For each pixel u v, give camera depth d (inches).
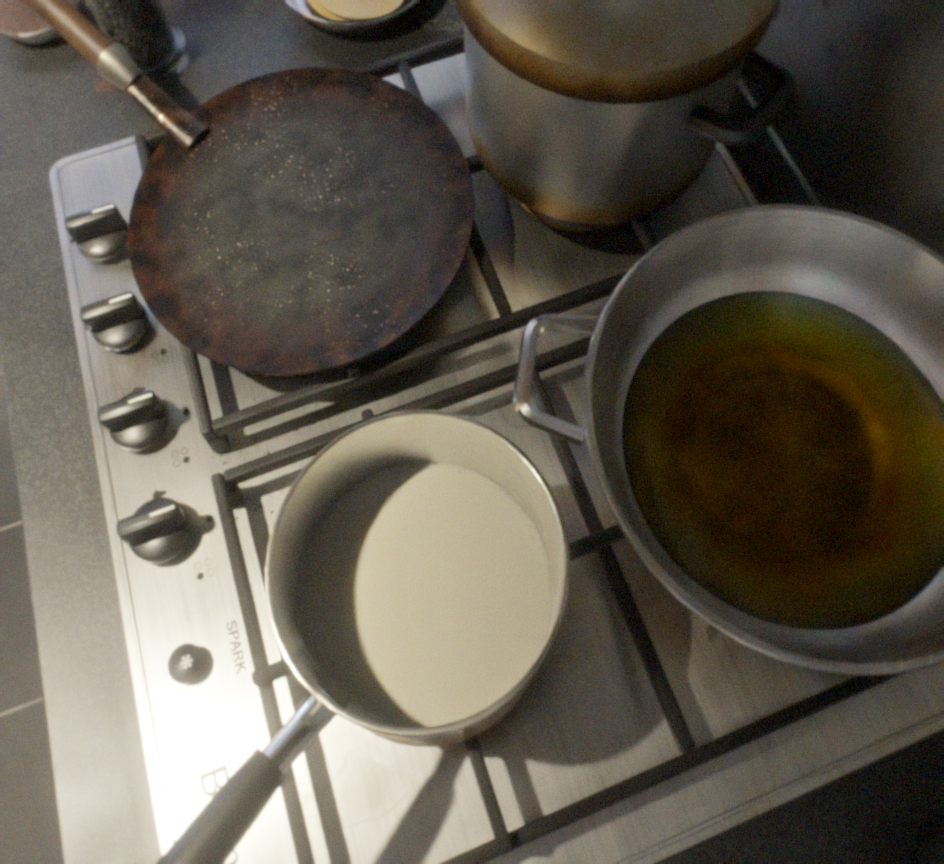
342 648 16.58
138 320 22.54
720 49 17.31
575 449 21.41
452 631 16.67
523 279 23.55
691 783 18.17
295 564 16.73
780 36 23.88
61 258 24.45
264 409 20.62
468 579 17.09
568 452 19.98
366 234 22.04
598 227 24.13
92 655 19.77
